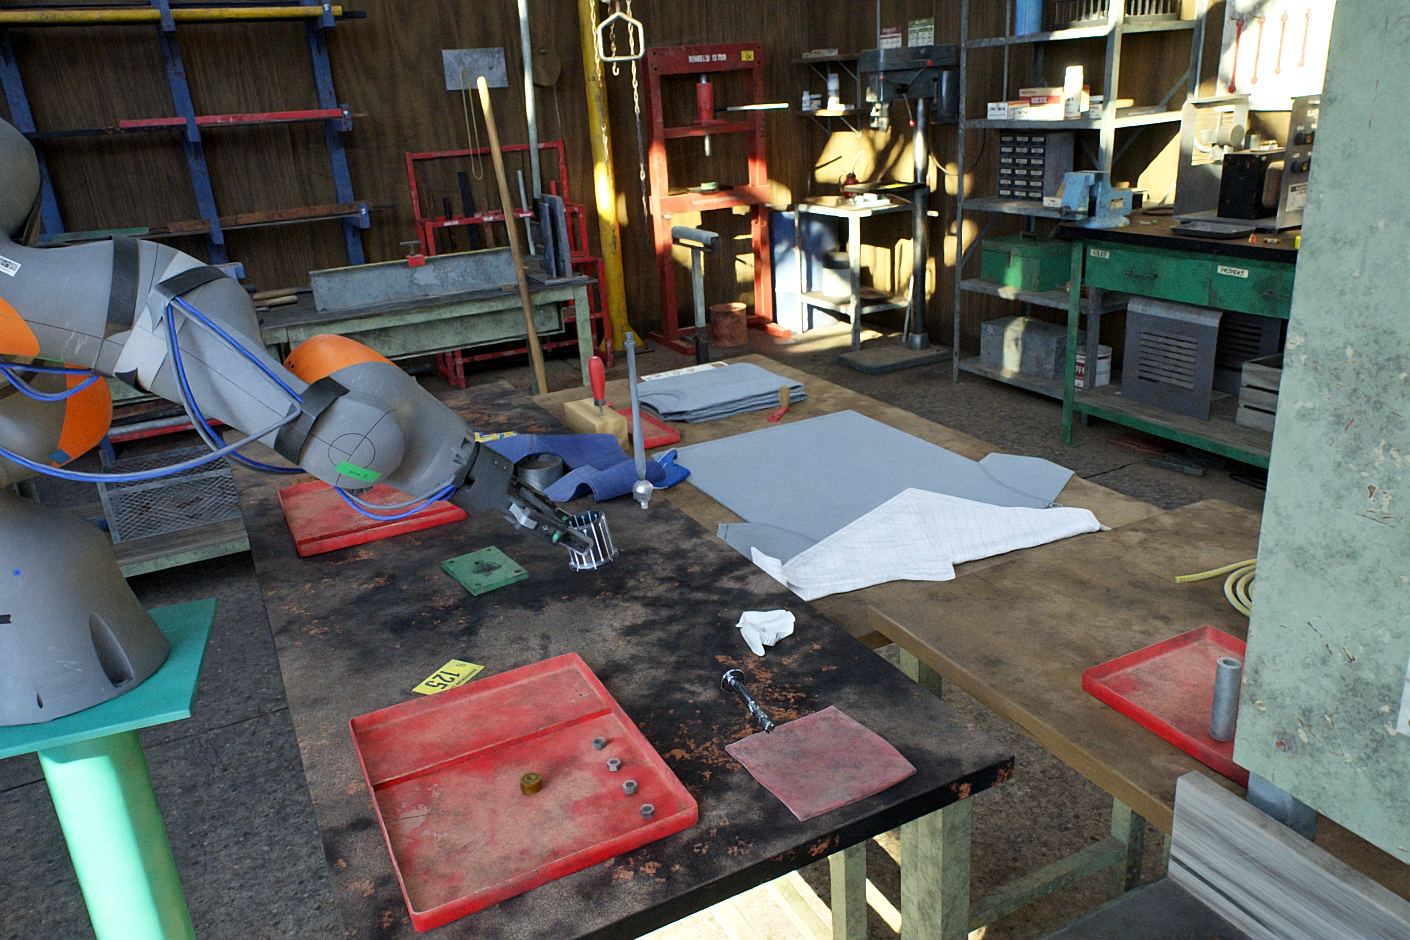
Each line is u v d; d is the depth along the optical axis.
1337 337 0.681
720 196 6.222
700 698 1.203
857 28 6.126
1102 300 4.494
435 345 3.658
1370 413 0.673
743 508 1.844
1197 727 1.092
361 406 1.020
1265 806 0.836
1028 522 1.699
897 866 2.123
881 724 1.133
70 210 5.100
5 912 2.183
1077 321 4.150
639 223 6.419
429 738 1.161
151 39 5.055
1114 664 1.188
